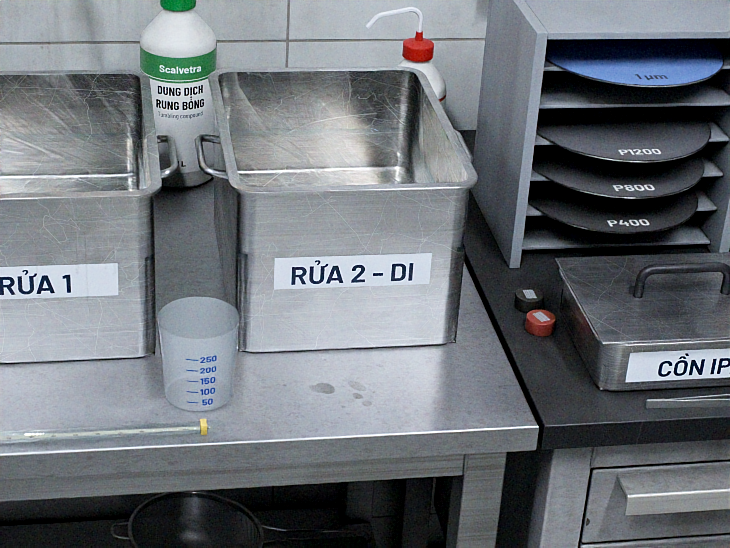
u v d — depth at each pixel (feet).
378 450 4.560
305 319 4.835
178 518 6.896
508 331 5.080
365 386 4.750
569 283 4.968
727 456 4.883
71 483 4.518
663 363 4.758
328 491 7.346
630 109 5.592
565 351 4.991
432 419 4.615
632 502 4.773
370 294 4.829
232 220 4.805
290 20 6.135
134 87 5.314
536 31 5.026
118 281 4.658
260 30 6.135
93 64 6.090
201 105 5.709
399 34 6.241
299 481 4.652
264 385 4.724
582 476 4.825
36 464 4.385
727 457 4.885
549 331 5.059
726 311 4.864
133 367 4.771
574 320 4.992
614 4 5.298
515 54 5.277
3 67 6.035
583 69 5.164
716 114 5.545
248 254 4.692
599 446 4.693
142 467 4.450
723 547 5.046
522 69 5.197
